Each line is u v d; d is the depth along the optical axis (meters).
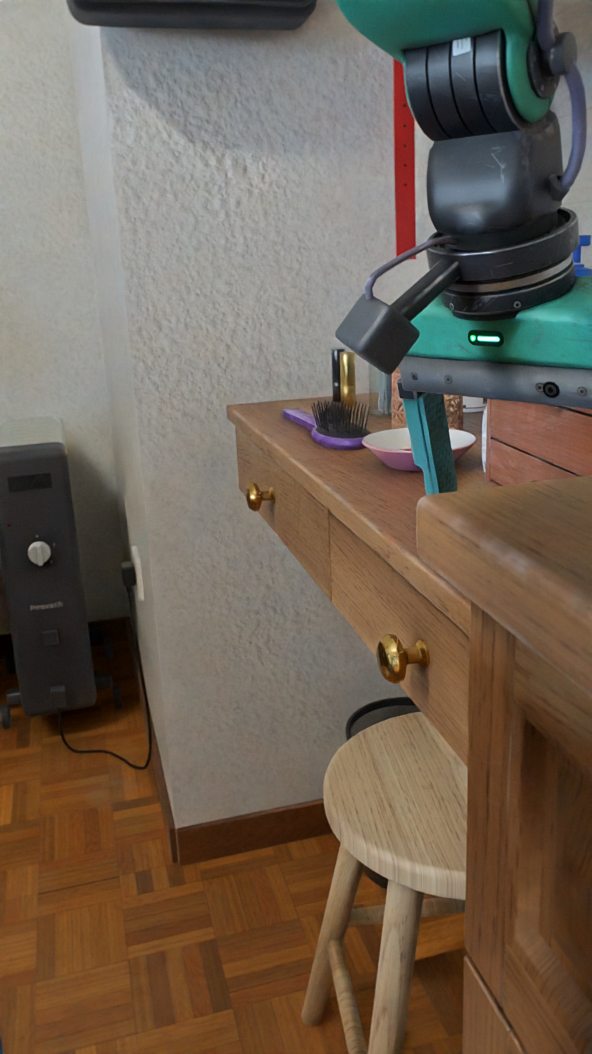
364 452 0.878
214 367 1.240
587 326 0.371
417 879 0.766
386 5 0.325
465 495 0.280
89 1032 1.134
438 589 0.535
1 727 1.893
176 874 1.419
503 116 0.349
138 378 1.215
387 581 0.656
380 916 1.062
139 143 1.134
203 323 1.219
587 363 0.380
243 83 1.149
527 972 0.276
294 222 1.216
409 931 0.801
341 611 0.788
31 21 1.864
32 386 2.065
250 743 1.422
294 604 1.376
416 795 0.868
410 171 1.180
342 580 0.773
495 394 0.422
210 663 1.363
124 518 1.957
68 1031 1.137
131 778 1.687
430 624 0.581
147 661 1.696
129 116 1.122
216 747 1.407
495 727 0.277
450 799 0.860
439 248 0.400
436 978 1.196
